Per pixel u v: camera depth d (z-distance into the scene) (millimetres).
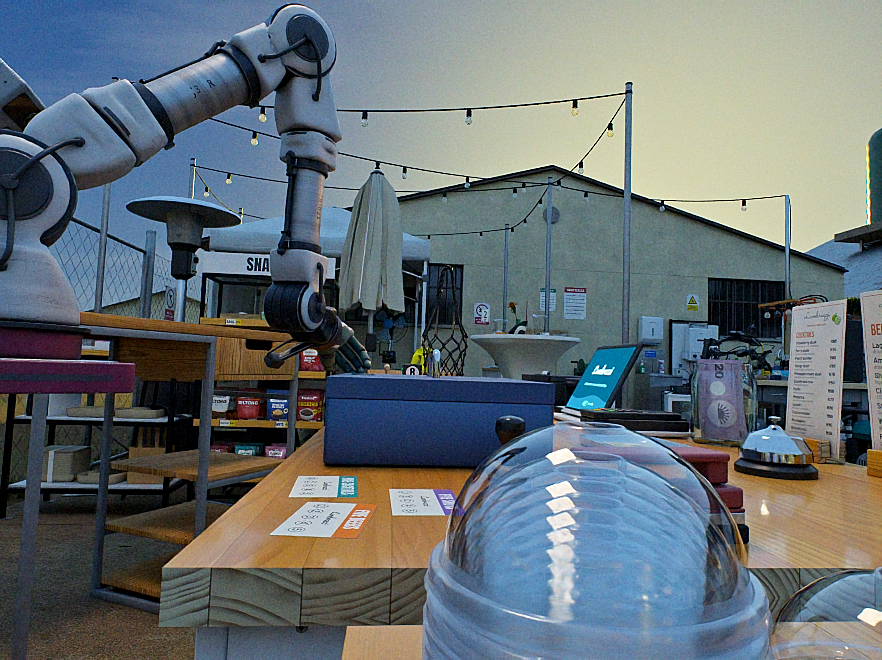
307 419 3344
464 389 636
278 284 852
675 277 7891
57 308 625
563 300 7713
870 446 3665
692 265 7928
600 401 1173
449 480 564
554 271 7727
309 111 840
